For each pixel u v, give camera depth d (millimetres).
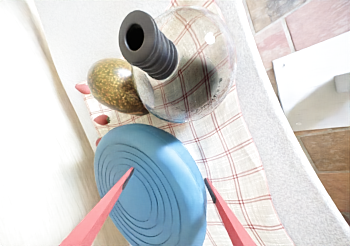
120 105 137
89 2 212
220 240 194
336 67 710
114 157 165
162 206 136
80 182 310
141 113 169
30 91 297
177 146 137
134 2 182
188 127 181
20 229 228
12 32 321
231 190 174
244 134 153
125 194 168
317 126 769
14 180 236
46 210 254
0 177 228
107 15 203
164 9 167
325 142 781
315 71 734
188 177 118
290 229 157
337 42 697
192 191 117
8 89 273
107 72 119
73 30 238
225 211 99
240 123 153
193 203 117
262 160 153
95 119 225
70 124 336
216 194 118
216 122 162
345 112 727
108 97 127
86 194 313
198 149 181
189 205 117
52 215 258
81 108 273
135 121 219
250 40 139
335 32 704
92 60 234
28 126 272
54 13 247
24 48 325
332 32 706
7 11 334
